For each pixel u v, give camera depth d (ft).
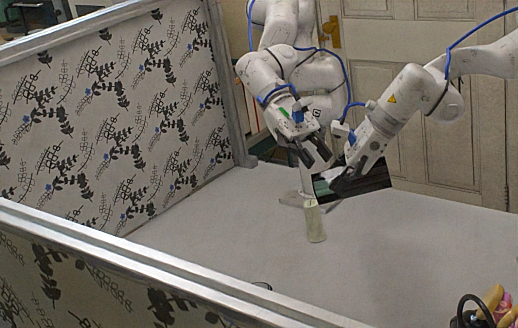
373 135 4.778
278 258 6.452
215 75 7.899
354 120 10.722
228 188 7.874
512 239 6.164
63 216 6.661
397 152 10.496
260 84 5.351
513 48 4.656
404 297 5.669
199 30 7.604
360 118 10.651
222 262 6.537
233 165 8.348
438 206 6.841
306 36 6.734
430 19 9.245
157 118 7.358
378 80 10.157
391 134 4.856
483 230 6.355
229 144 8.239
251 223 7.098
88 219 6.865
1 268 3.131
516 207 9.570
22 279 3.016
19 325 3.294
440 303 5.537
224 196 7.715
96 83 6.698
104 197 6.991
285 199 7.316
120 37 6.836
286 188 7.660
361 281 5.946
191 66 7.602
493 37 8.818
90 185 6.829
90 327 2.812
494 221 6.459
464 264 5.943
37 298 3.000
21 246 2.880
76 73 6.525
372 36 9.884
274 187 7.724
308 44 6.776
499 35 8.761
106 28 6.694
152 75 7.227
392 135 4.852
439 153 10.051
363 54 10.103
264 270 6.313
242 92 10.090
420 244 6.306
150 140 7.314
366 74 10.241
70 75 6.482
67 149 6.564
